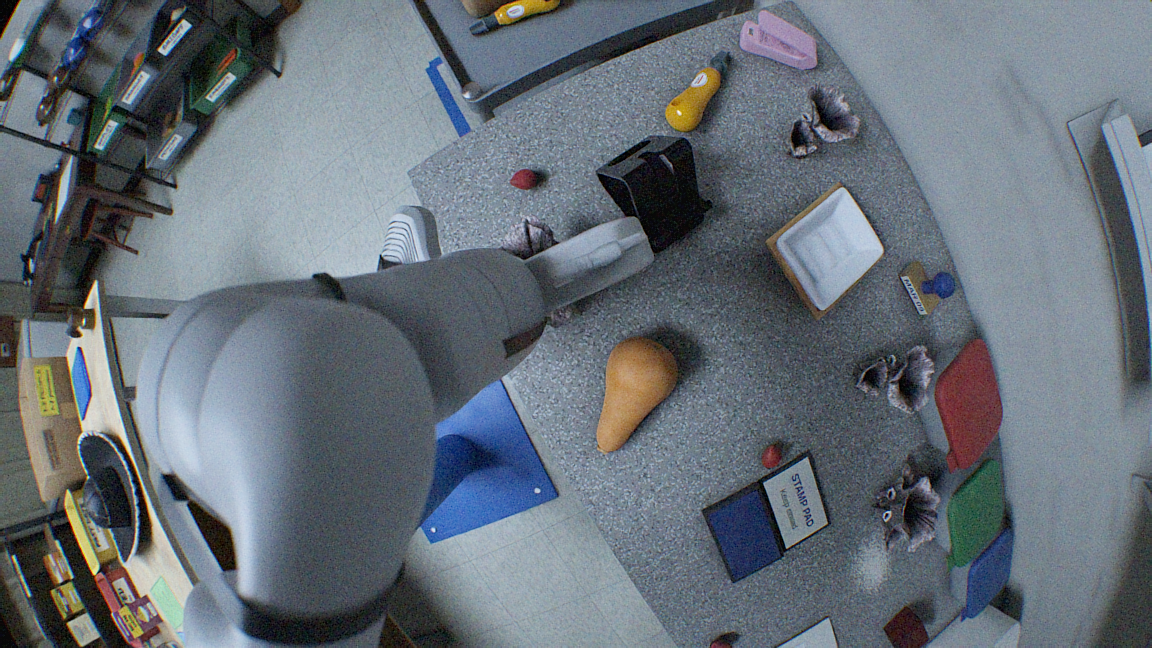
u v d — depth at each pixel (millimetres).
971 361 357
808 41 407
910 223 438
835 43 434
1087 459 226
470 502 1347
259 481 61
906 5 279
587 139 453
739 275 446
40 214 718
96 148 771
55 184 705
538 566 1350
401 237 242
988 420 354
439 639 1286
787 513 437
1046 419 313
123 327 1450
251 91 1419
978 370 356
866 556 435
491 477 1345
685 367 447
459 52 511
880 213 440
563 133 454
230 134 1420
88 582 714
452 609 1359
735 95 448
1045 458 320
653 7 502
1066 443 272
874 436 438
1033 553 340
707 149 448
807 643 431
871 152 441
